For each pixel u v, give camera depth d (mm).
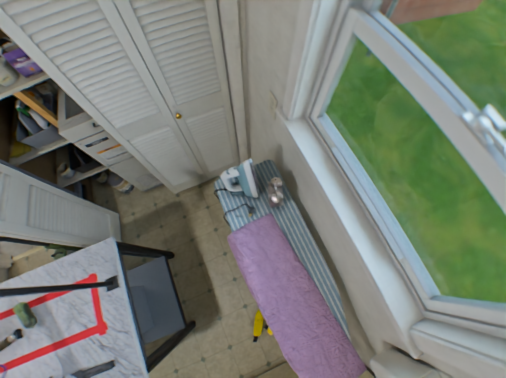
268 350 1479
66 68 664
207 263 1694
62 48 610
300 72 562
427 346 464
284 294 818
